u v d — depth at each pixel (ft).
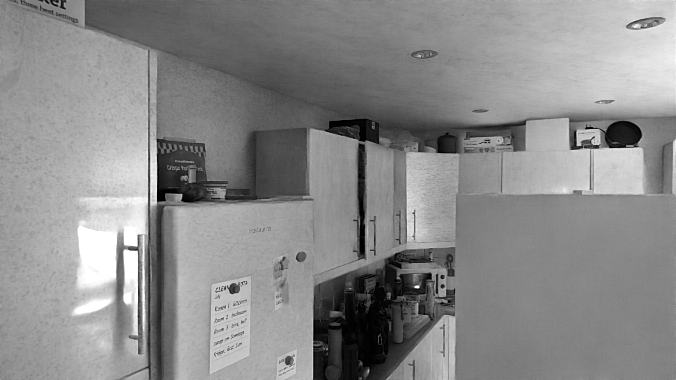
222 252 3.488
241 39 5.188
